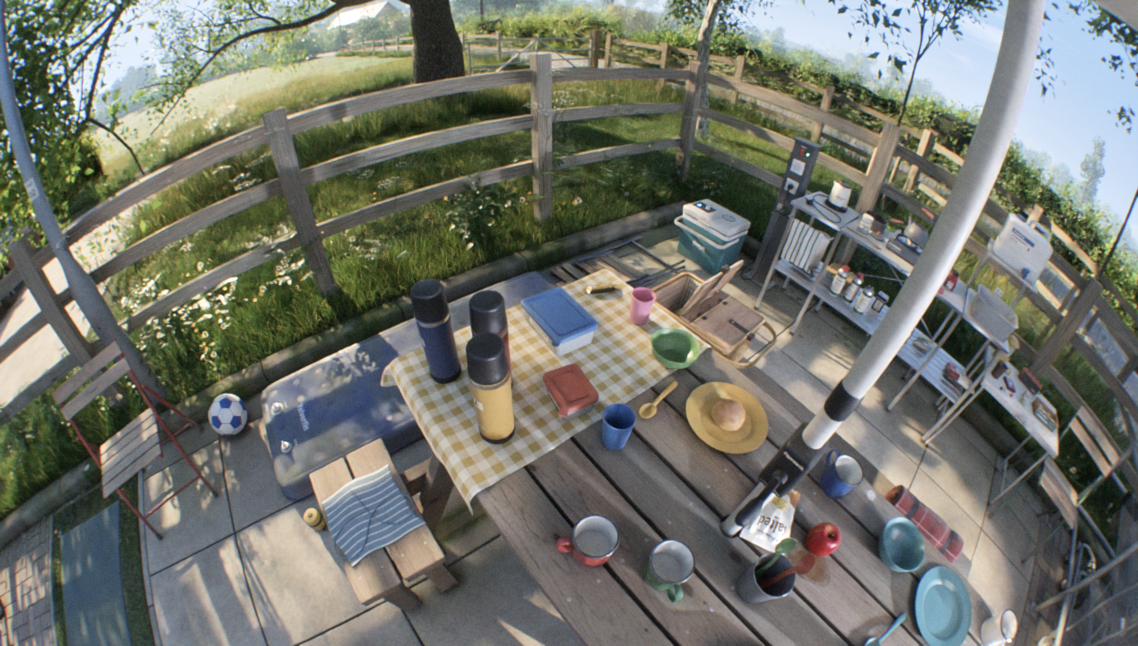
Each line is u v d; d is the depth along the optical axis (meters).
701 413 1.022
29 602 0.629
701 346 1.194
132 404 1.593
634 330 1.238
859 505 0.826
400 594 1.119
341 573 1.330
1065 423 1.535
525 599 1.334
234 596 1.167
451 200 3.358
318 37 42.967
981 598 0.583
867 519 0.797
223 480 1.525
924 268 0.316
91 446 1.026
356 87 8.245
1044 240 1.013
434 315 0.898
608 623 0.671
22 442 1.053
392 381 1.164
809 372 2.181
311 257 2.041
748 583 0.656
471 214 2.622
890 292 2.612
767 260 2.651
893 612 0.624
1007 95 0.162
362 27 31.895
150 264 2.680
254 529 1.391
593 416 1.010
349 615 1.219
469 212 2.446
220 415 1.568
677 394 1.069
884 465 1.720
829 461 0.895
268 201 3.409
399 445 1.739
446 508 1.572
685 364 1.078
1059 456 1.486
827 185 4.309
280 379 1.866
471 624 1.254
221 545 1.306
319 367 1.933
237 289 2.383
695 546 0.780
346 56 23.717
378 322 2.219
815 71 8.566
